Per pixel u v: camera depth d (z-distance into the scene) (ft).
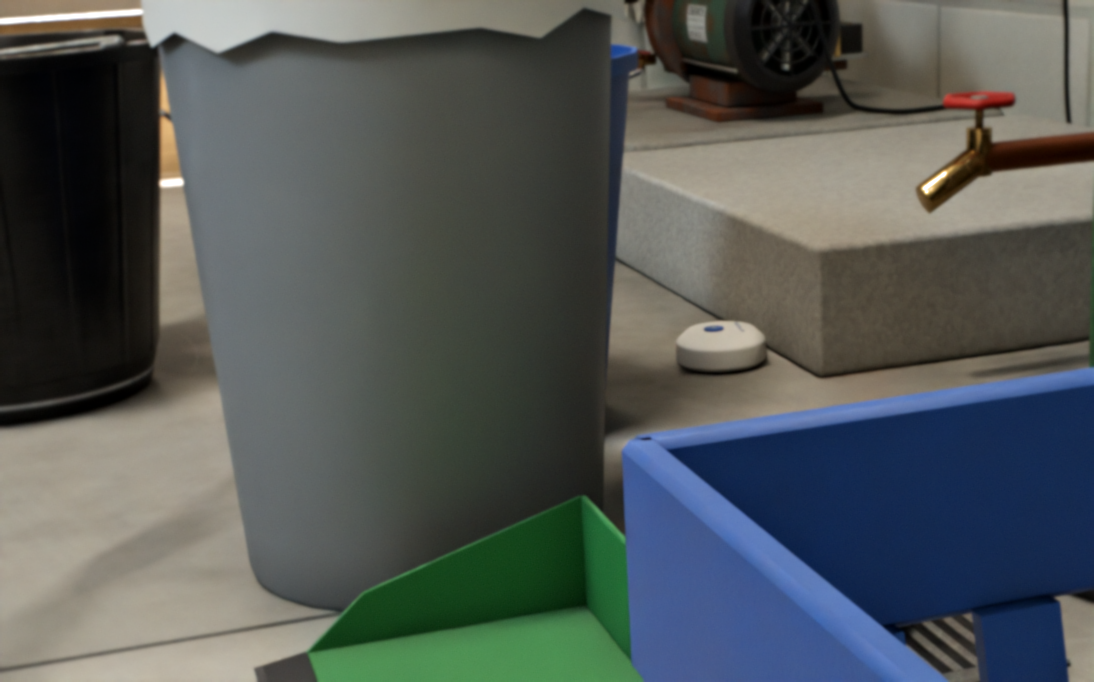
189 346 5.801
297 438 3.449
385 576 3.498
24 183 4.759
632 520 1.081
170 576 3.795
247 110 3.250
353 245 3.281
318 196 3.260
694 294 5.964
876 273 5.011
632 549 1.088
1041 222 5.145
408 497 3.445
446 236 3.301
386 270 3.298
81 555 3.948
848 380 5.012
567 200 3.446
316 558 3.527
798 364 5.175
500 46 3.245
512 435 3.480
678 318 5.836
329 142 3.223
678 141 7.134
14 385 4.931
